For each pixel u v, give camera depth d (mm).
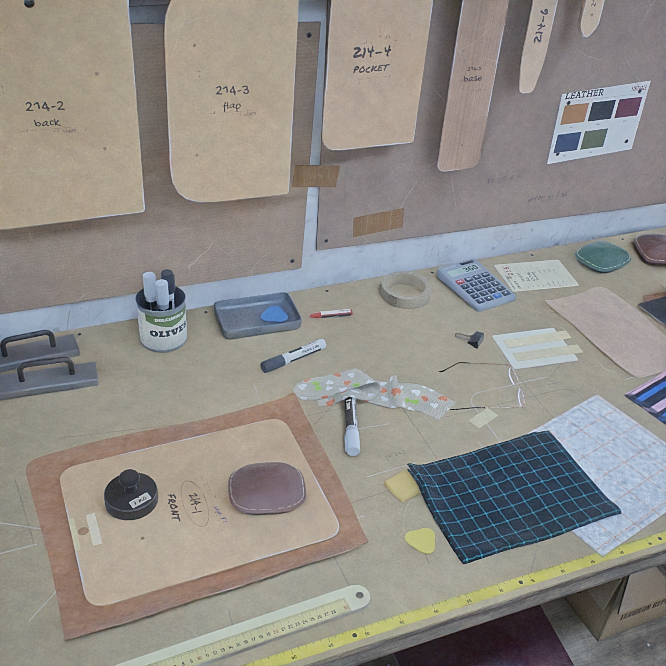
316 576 1165
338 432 1390
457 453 1368
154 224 1517
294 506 1232
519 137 1707
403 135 1536
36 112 1272
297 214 1617
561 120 1716
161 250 1554
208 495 1260
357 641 1090
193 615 1106
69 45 1234
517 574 1188
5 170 1306
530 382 1521
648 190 1935
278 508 1226
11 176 1315
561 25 1588
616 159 1841
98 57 1258
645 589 1735
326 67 1405
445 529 1232
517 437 1399
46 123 1287
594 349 1609
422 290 1725
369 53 1416
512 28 1553
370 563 1187
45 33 1212
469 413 1446
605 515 1267
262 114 1409
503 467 1338
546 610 1879
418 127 1602
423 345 1587
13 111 1259
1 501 1236
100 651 1059
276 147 1455
